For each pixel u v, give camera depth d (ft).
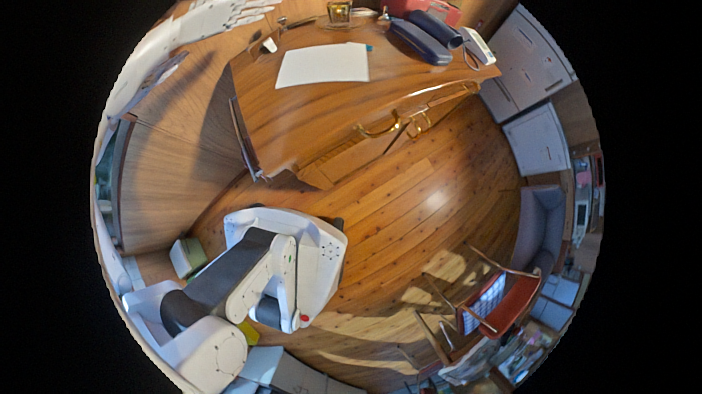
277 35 0.632
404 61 0.709
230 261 1.040
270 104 0.700
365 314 3.050
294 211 2.252
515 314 0.539
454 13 0.432
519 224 2.119
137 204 0.602
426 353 2.938
